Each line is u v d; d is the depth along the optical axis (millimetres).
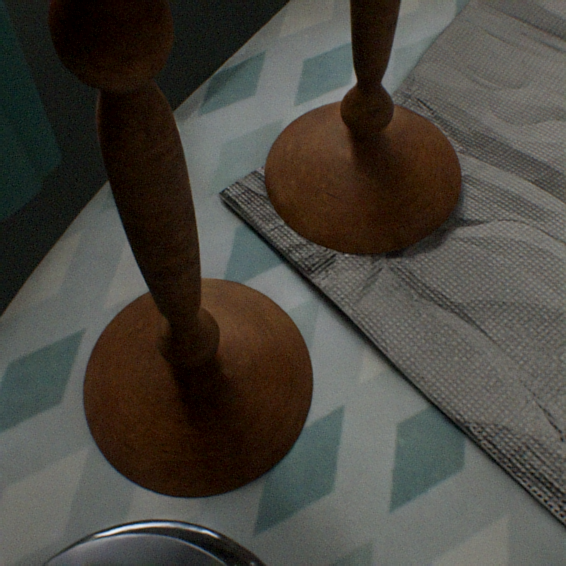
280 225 203
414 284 193
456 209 207
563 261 199
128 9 78
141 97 91
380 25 160
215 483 165
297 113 228
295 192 201
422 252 199
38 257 428
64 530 162
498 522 164
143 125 94
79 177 422
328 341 187
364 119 184
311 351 185
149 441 165
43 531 162
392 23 161
